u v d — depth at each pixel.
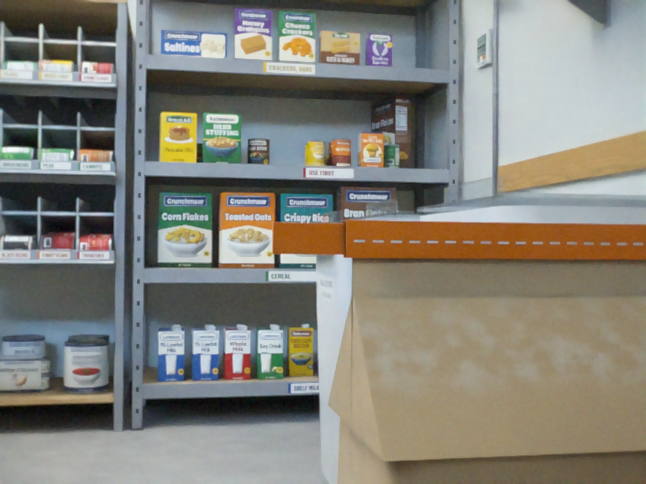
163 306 3.353
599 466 0.465
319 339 1.923
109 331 3.313
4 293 3.238
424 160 3.565
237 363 3.007
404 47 3.552
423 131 3.525
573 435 0.468
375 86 3.359
